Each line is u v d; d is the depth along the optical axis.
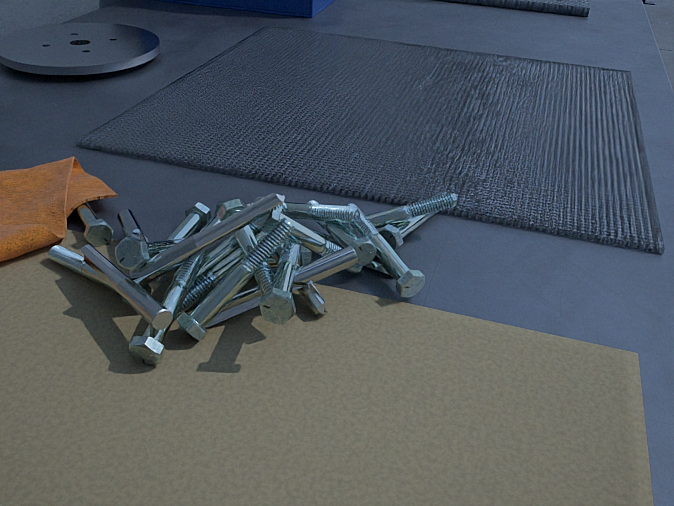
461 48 0.744
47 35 0.667
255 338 0.317
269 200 0.310
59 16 0.778
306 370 0.300
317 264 0.328
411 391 0.291
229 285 0.309
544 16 0.888
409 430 0.273
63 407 0.275
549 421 0.280
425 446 0.266
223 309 0.321
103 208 0.414
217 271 0.330
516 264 0.380
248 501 0.241
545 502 0.246
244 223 0.312
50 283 0.346
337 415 0.278
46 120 0.525
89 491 0.242
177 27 0.767
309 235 0.337
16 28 0.719
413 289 0.342
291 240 0.340
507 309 0.344
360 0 0.921
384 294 0.351
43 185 0.421
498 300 0.351
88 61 0.604
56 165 0.436
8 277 0.349
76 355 0.302
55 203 0.398
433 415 0.280
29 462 0.251
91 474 0.248
